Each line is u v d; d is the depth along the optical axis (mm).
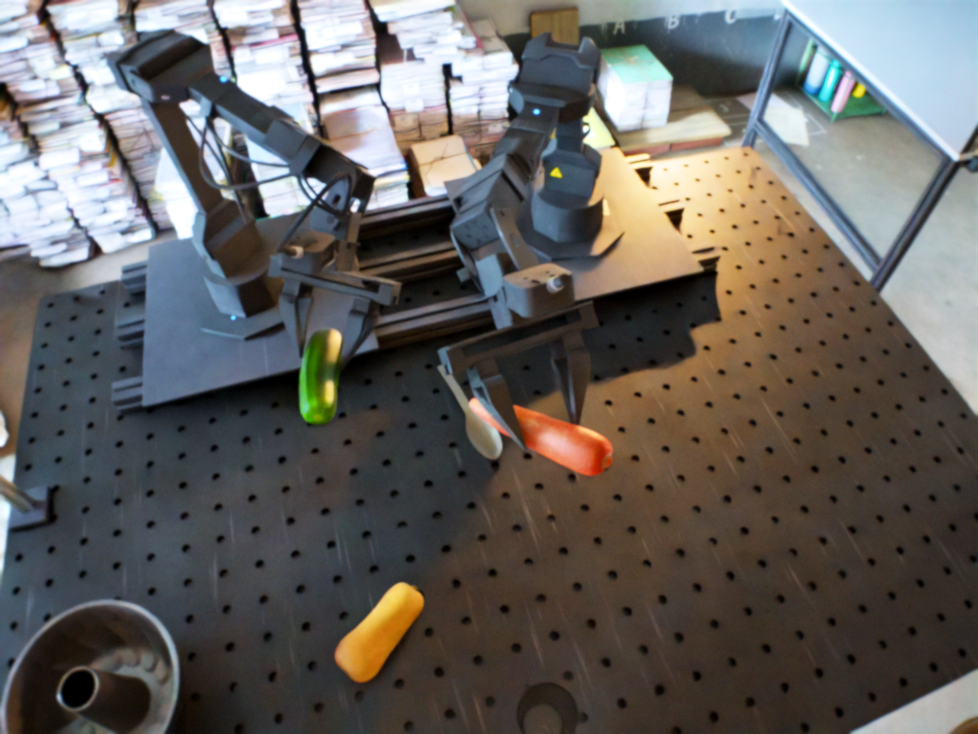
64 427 999
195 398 1030
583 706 758
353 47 2131
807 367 1052
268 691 770
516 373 1052
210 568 863
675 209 1227
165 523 902
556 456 591
